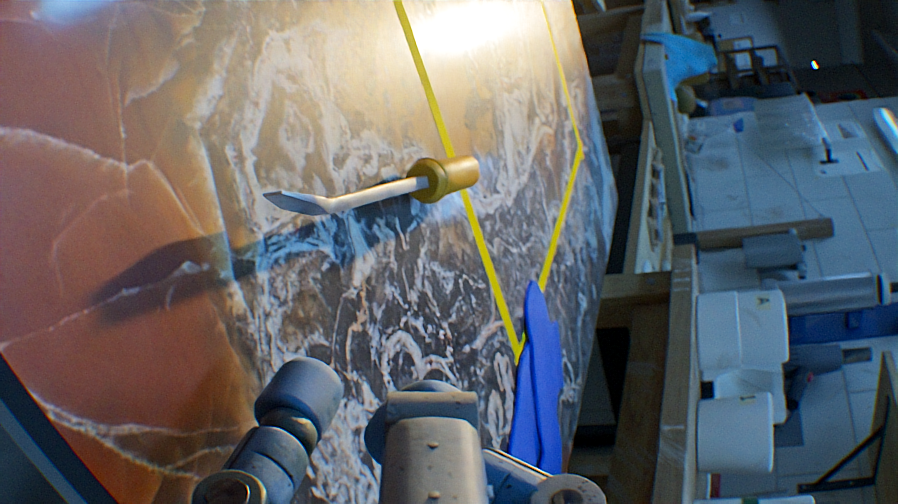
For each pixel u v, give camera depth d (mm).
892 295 1686
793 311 1641
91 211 186
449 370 413
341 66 330
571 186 760
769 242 1994
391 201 366
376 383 333
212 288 234
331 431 292
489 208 506
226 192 246
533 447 539
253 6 267
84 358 178
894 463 1033
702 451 903
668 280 1156
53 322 169
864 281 1561
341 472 295
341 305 311
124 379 191
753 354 1003
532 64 665
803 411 1475
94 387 180
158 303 209
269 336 261
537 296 583
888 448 1089
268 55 275
